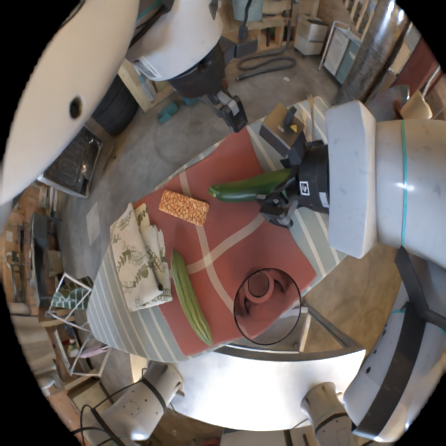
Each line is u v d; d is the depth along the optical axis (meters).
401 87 0.104
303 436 0.464
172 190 0.340
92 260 1.264
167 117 1.394
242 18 0.799
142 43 0.055
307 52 1.357
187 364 0.395
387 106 0.171
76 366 0.795
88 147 1.212
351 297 1.059
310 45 1.242
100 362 1.070
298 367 0.372
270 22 1.063
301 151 0.165
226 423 0.345
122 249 0.311
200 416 0.355
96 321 0.307
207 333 0.270
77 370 0.765
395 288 0.999
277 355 0.418
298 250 0.305
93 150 1.319
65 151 0.830
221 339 0.288
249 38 0.138
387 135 0.062
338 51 0.946
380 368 0.052
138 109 1.497
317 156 0.146
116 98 1.085
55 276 1.084
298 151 0.162
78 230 1.342
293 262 0.303
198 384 0.382
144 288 0.290
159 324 0.301
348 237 0.091
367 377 0.059
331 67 1.211
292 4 0.764
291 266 0.302
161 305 0.307
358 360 0.346
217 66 0.131
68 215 1.407
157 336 0.297
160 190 0.343
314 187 0.152
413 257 0.078
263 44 1.546
